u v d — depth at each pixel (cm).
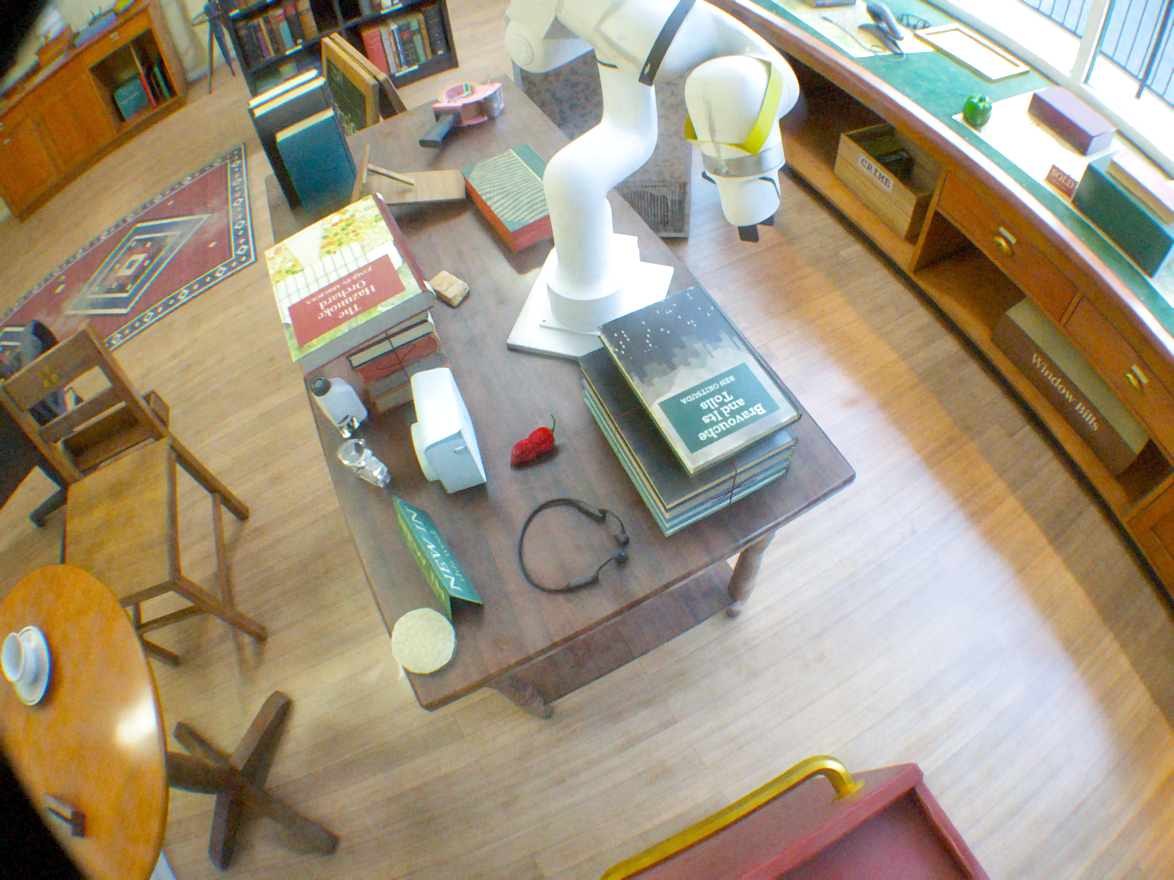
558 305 95.4
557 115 174.5
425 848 121.6
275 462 176.0
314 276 80.5
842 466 87.8
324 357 76.0
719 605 136.5
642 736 137.9
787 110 59.1
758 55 56.3
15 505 165.0
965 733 133.4
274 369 194.3
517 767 133.7
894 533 162.4
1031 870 110.8
